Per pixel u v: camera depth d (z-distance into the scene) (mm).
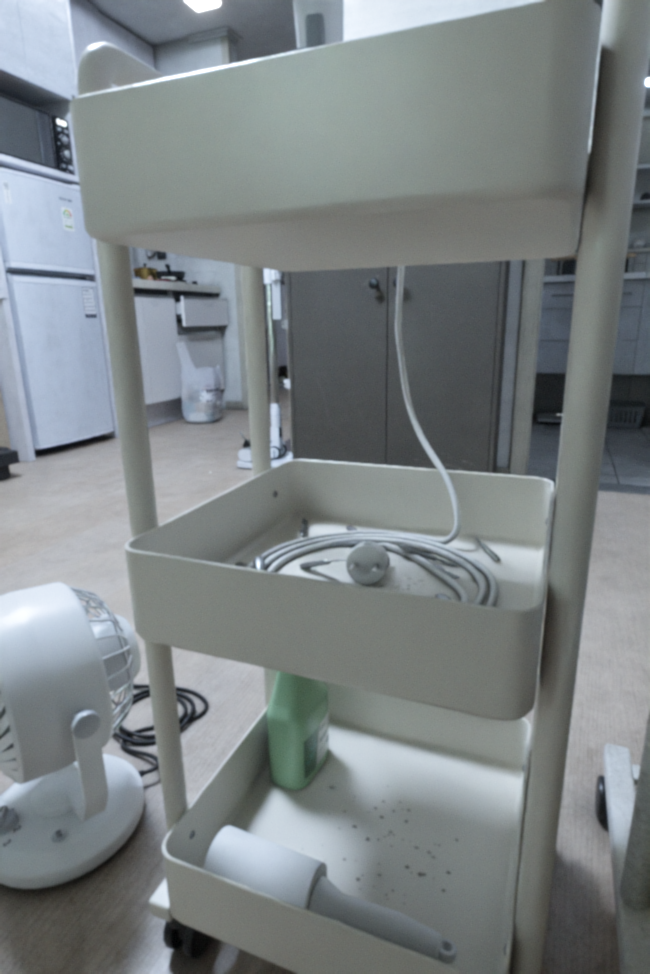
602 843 677
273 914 456
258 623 383
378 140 277
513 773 666
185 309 3550
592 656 1052
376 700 725
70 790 687
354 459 2119
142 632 427
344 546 599
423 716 705
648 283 2956
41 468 2531
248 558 572
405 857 564
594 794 747
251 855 512
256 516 609
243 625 388
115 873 651
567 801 737
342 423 2099
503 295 1785
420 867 553
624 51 264
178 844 525
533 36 243
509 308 2013
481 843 577
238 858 511
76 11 3098
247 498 588
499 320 1808
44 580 1408
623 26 262
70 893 628
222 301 3920
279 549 582
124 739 848
